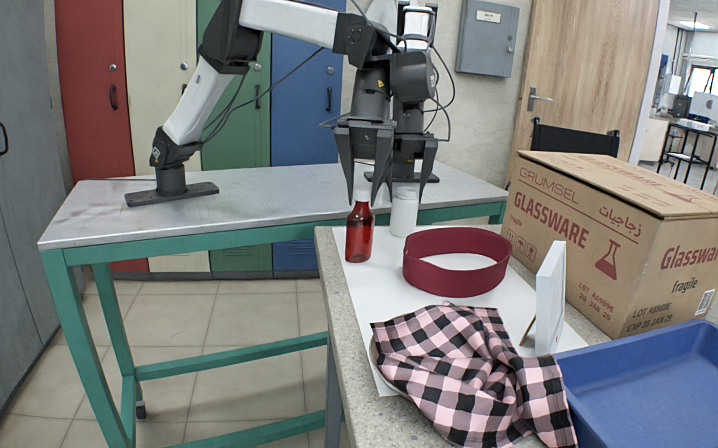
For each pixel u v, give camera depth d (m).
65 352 1.419
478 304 0.537
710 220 0.429
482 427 0.318
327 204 0.858
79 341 0.683
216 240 0.736
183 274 2.023
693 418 0.334
